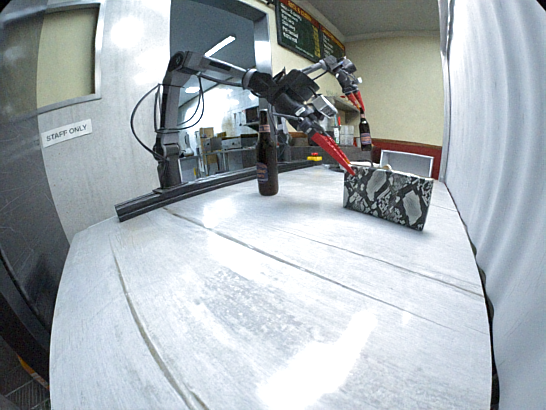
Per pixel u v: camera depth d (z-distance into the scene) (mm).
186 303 190
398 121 1913
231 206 483
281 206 455
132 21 392
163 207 545
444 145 695
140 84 580
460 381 82
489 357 85
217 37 1661
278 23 988
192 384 113
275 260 256
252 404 102
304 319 167
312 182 689
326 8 1133
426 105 1585
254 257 266
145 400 95
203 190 646
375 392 98
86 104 443
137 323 161
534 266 67
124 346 135
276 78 358
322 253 263
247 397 106
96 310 170
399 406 85
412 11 822
